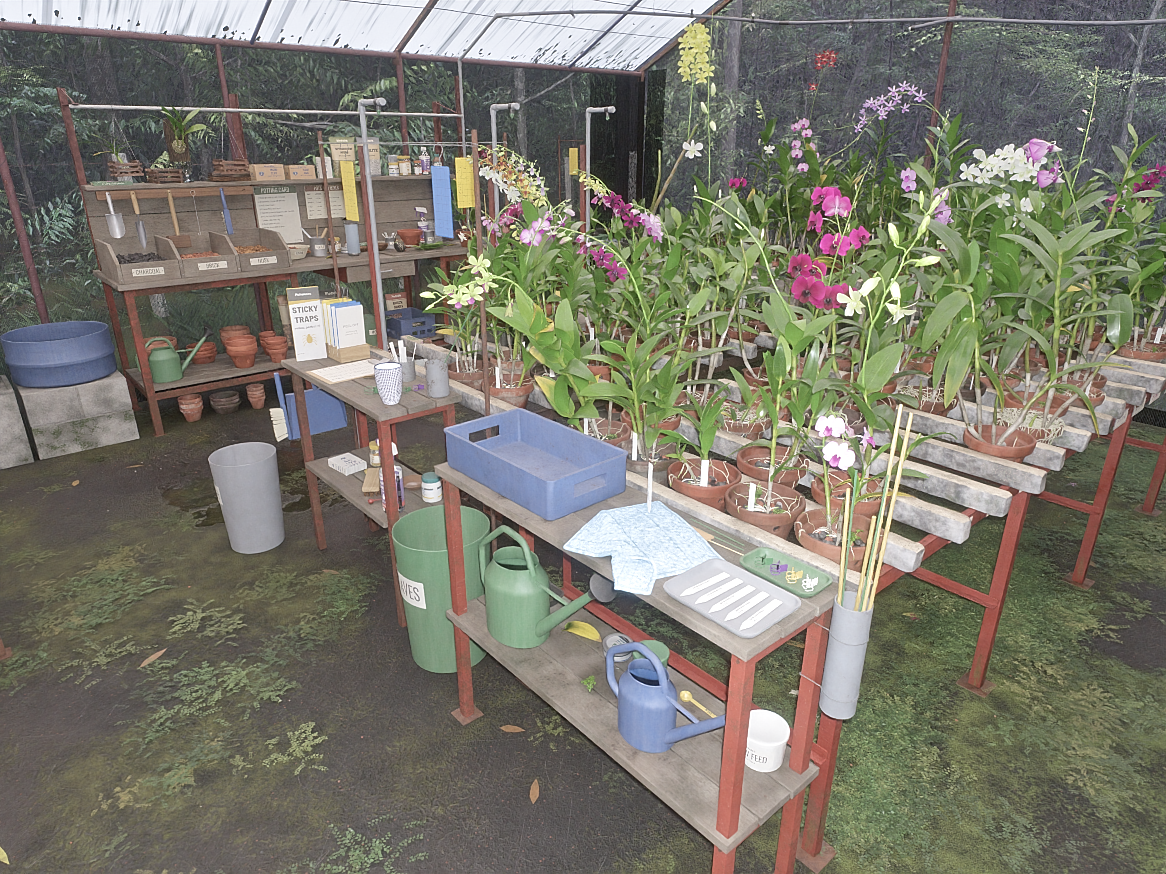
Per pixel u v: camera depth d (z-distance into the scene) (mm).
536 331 1773
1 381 3965
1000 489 1805
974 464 2002
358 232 5296
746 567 1446
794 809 1592
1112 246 2999
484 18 5185
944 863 1765
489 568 1941
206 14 4320
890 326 2489
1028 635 2558
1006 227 2721
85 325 4259
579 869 1748
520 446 2032
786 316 1893
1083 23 4155
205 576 2909
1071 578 2910
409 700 2272
